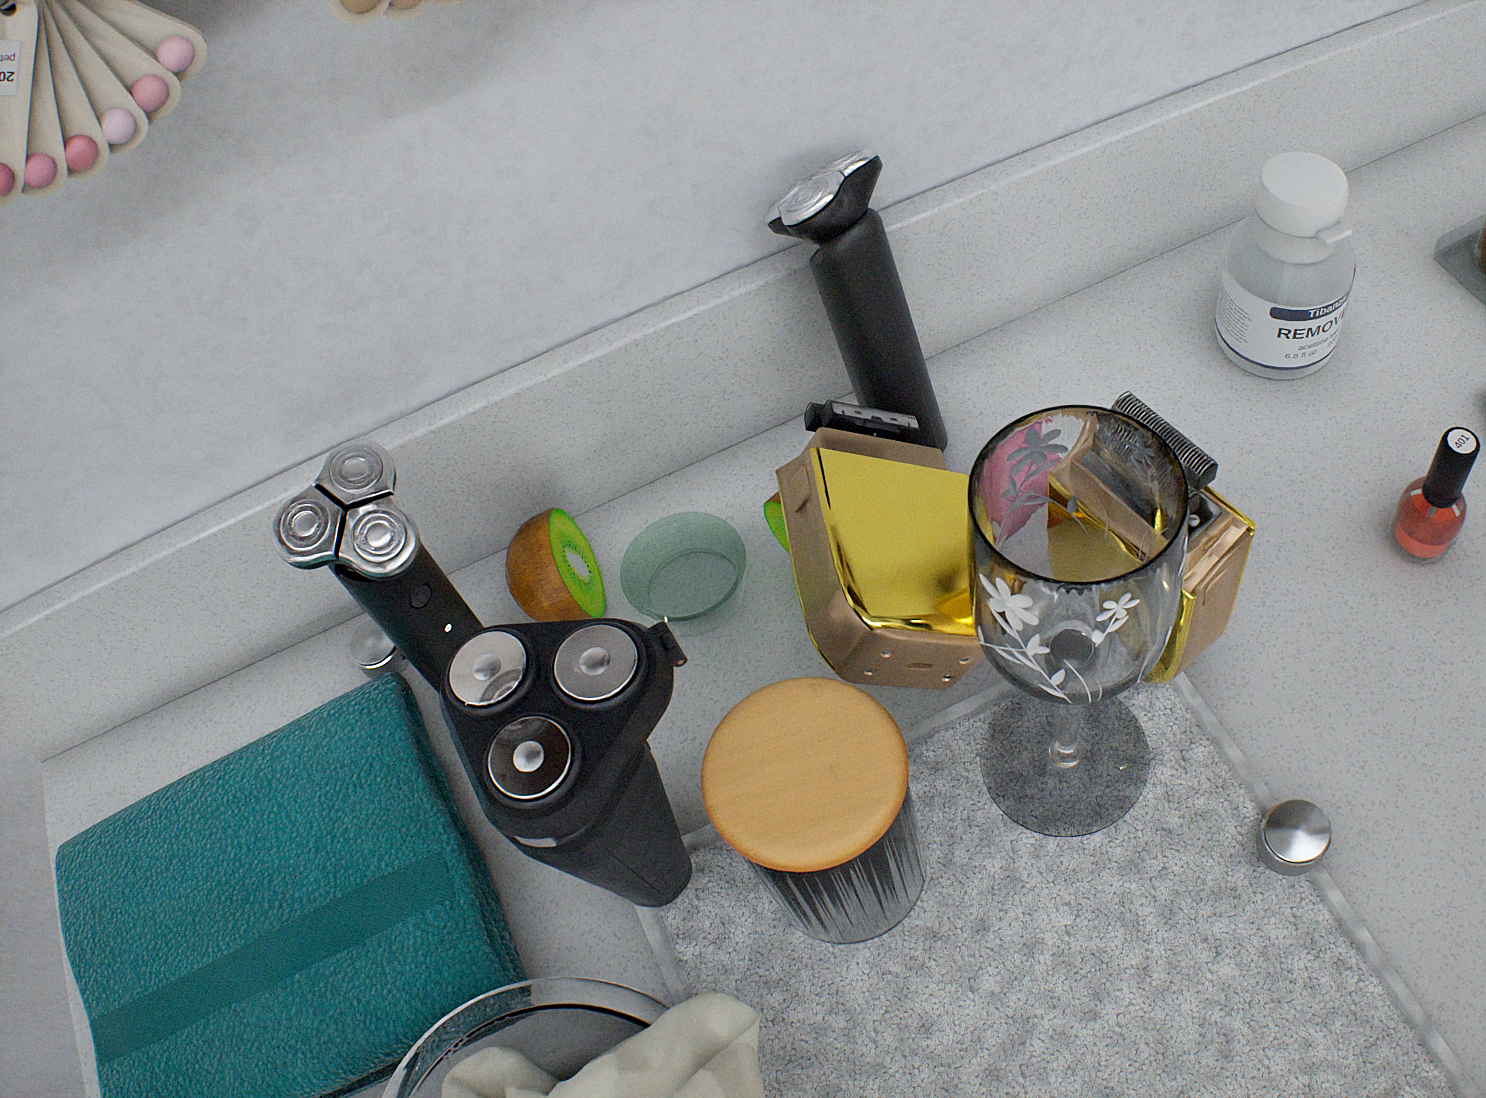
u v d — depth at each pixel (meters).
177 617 0.520
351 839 0.460
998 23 0.526
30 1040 0.758
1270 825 0.440
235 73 0.383
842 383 0.623
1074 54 0.558
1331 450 0.572
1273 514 0.554
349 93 0.411
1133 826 0.464
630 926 0.466
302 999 0.416
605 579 0.577
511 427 0.539
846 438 0.508
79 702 0.524
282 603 0.547
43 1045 0.772
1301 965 0.419
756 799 0.375
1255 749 0.483
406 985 0.418
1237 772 0.473
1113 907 0.445
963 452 0.599
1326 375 0.602
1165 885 0.447
